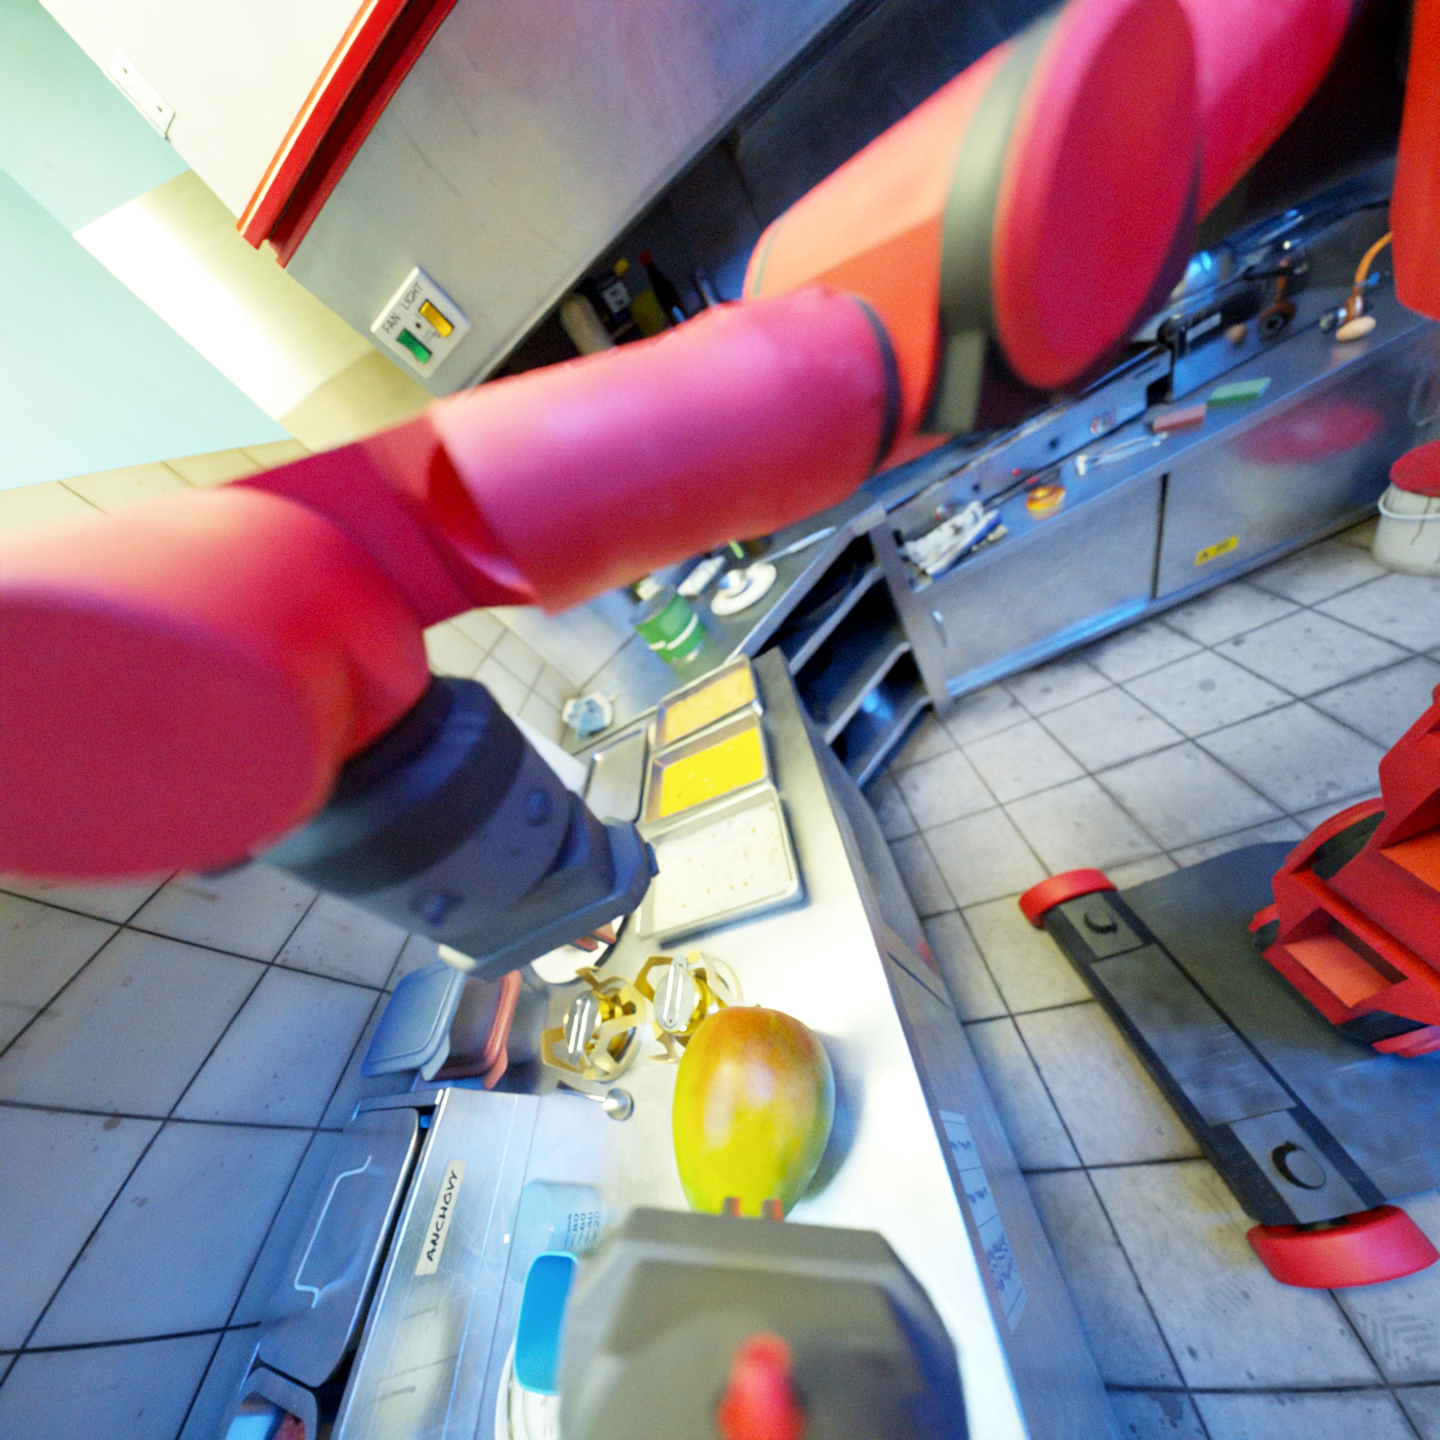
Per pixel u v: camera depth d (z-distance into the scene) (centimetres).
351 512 13.2
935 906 113.1
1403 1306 46.9
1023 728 131.2
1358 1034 50.0
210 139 43.8
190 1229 35.9
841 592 106.4
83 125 61.0
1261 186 17.8
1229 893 72.7
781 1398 5.9
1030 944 96.5
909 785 141.0
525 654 119.7
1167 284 12.4
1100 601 128.2
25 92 56.9
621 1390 7.2
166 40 38.8
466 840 13.4
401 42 41.5
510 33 41.6
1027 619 131.8
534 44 42.7
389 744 11.8
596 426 10.1
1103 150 8.6
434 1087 55.7
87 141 61.7
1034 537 109.1
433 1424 29.6
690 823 60.0
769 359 11.0
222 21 38.5
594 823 21.9
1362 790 80.4
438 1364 31.6
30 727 5.7
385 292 56.5
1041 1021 87.1
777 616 97.8
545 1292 29.7
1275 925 58.8
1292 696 96.9
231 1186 39.1
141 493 58.6
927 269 10.7
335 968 54.4
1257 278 86.0
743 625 99.4
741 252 119.3
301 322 81.5
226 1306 35.3
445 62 42.0
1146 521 111.5
